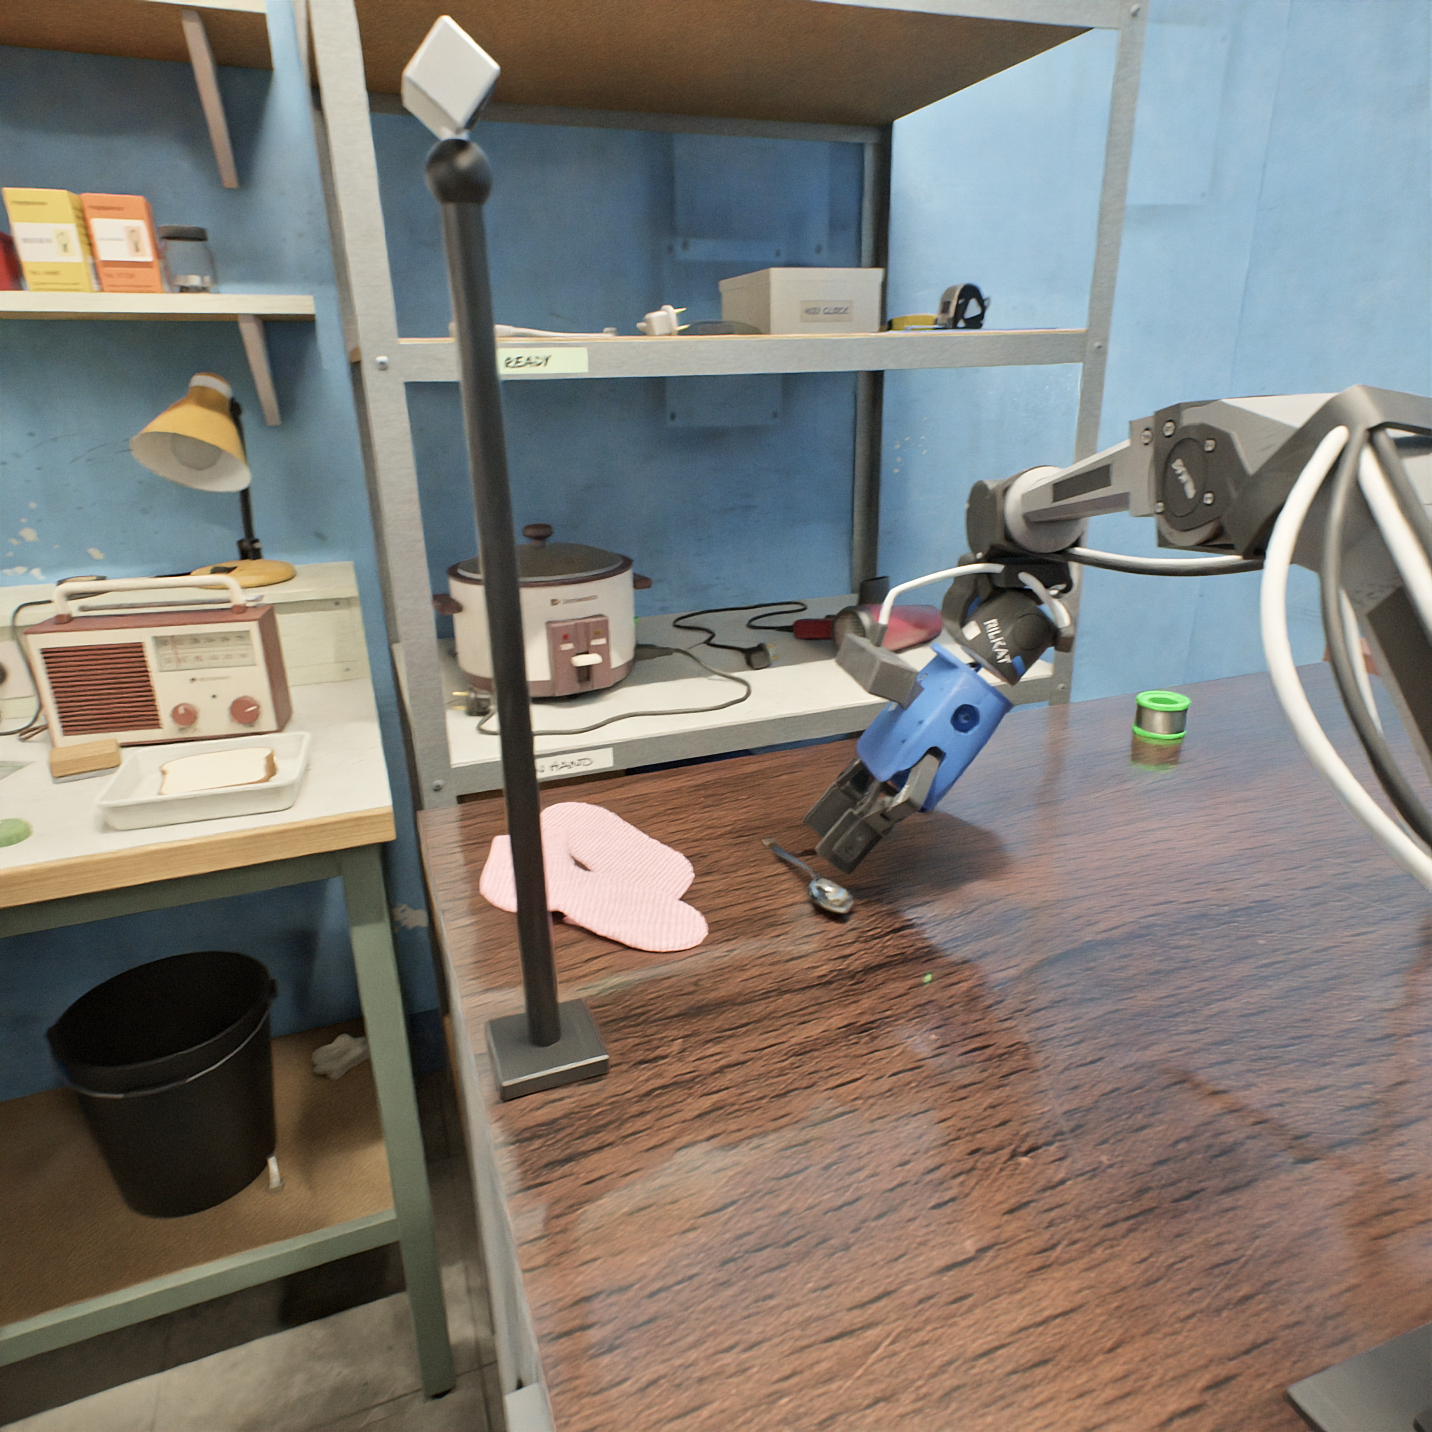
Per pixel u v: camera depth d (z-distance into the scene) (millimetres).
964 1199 464
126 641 1149
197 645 1173
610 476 1681
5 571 1420
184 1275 1299
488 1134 520
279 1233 1360
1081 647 2162
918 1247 439
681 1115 519
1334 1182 471
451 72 387
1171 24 1790
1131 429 472
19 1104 1619
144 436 1303
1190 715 1078
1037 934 674
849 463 1831
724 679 1399
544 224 1526
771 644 1570
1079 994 610
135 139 1325
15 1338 1232
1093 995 609
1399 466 333
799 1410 374
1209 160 1901
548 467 1640
